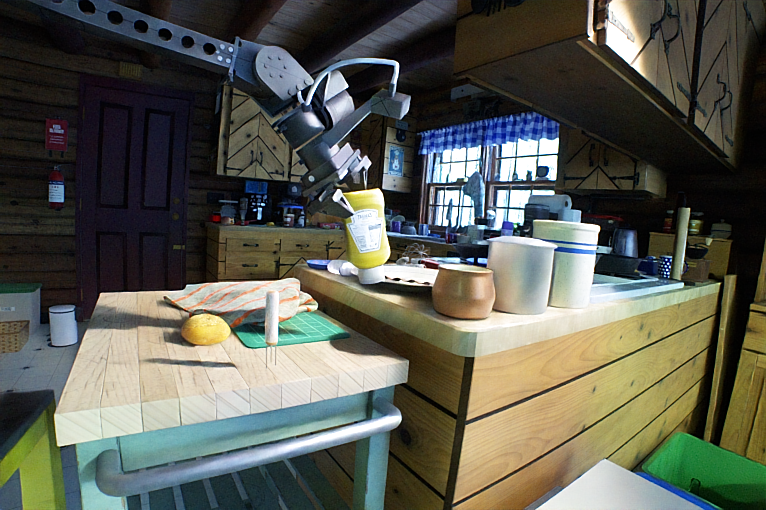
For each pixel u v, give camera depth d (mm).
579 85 937
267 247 3227
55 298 2825
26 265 2678
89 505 346
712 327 1506
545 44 743
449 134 3358
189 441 411
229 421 437
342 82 542
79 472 338
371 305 715
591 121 1234
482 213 3108
